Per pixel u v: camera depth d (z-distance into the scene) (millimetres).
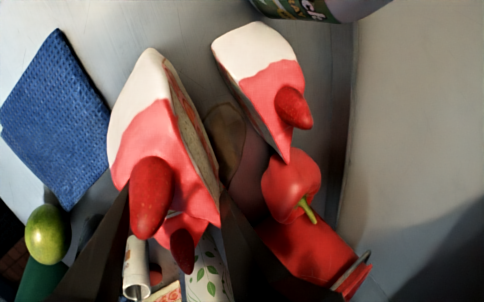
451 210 124
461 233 112
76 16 104
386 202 230
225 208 108
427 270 168
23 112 99
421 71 125
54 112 116
